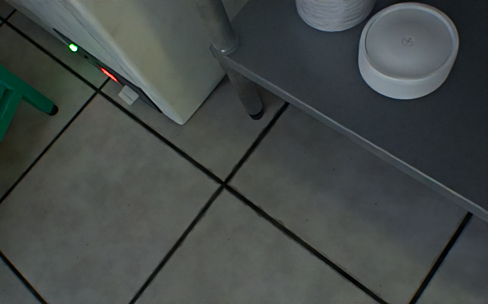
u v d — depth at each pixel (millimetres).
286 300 737
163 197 854
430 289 698
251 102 791
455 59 560
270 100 883
